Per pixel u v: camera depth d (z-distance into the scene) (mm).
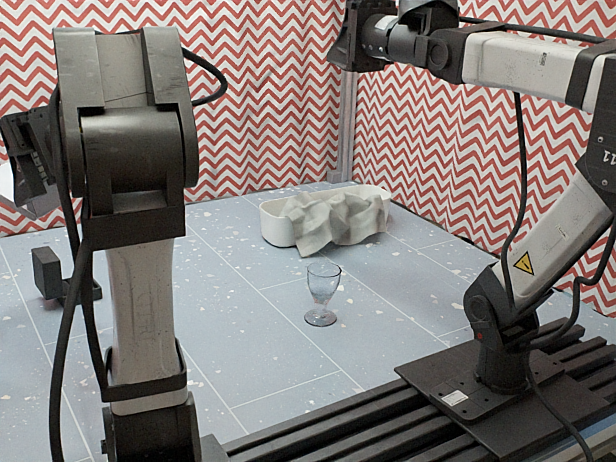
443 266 1299
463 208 1410
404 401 858
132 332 543
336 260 1306
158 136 476
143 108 488
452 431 840
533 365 907
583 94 662
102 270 1234
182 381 584
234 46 1464
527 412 832
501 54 737
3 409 873
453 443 785
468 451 774
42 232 1376
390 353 1022
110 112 477
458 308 1153
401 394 866
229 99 1507
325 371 974
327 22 1565
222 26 1440
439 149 1443
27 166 814
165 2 1356
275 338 1048
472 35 759
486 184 1340
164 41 502
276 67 1543
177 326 1070
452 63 784
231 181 1586
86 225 473
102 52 515
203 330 1062
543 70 701
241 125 1540
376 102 1587
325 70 1608
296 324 1088
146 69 511
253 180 1625
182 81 495
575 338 1026
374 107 1598
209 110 1493
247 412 885
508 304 786
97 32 539
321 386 941
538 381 875
